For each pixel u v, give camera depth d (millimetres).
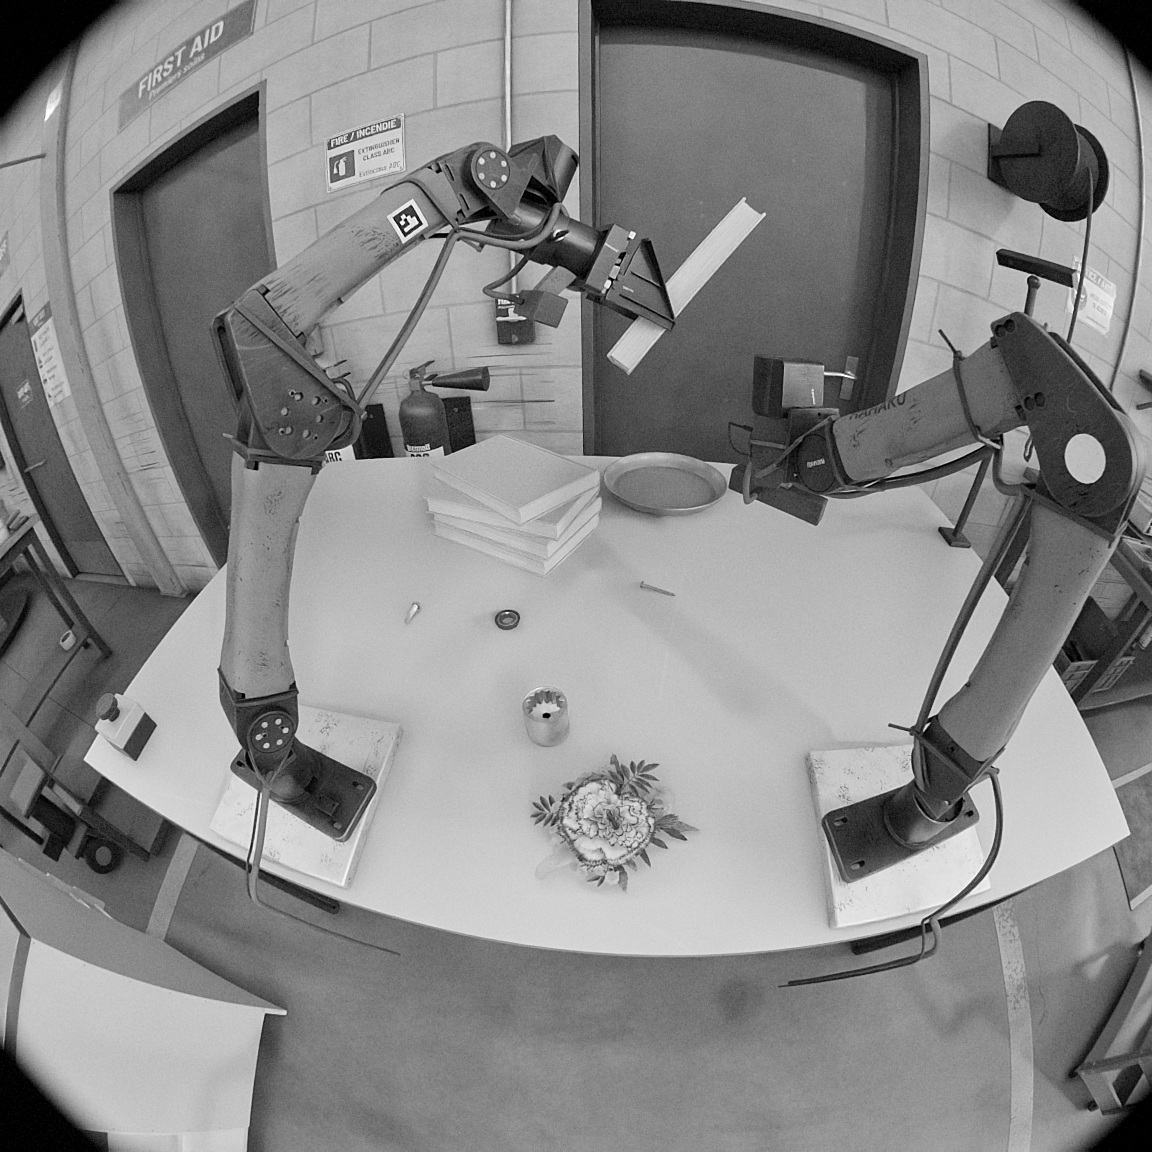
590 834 349
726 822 395
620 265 373
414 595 652
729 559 716
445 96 678
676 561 712
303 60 505
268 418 232
